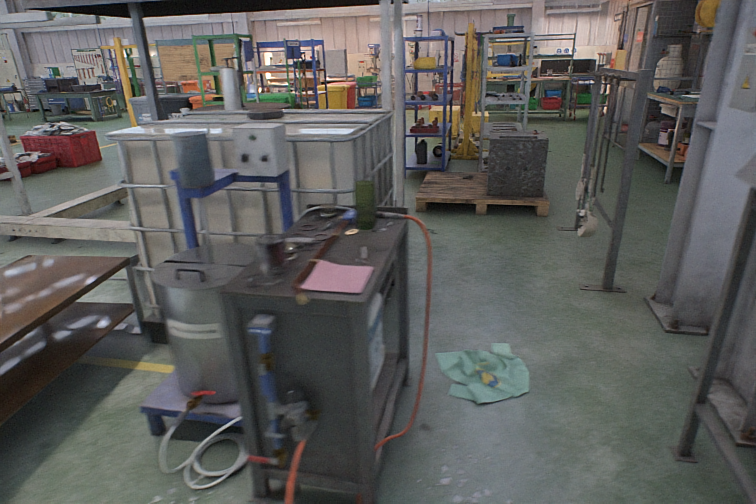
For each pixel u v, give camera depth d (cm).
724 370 211.0
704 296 245.2
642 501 158.5
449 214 444.1
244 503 162.3
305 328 133.7
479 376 218.1
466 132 651.8
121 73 763.3
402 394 211.9
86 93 1196.3
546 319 267.0
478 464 174.8
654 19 580.6
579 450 179.4
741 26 199.1
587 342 245.0
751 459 173.1
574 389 211.6
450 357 235.8
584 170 376.3
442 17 1258.4
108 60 1498.6
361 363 132.3
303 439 129.5
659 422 191.5
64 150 687.5
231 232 218.8
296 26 1341.3
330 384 139.6
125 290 316.4
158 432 191.6
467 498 161.5
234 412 181.0
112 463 180.2
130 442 189.9
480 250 361.9
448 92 1091.5
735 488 162.0
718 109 233.0
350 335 131.4
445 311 278.5
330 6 385.9
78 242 403.9
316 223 183.8
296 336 135.4
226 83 322.9
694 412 166.7
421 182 556.4
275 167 178.0
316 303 128.3
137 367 236.2
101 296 309.3
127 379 227.6
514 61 523.3
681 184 250.0
